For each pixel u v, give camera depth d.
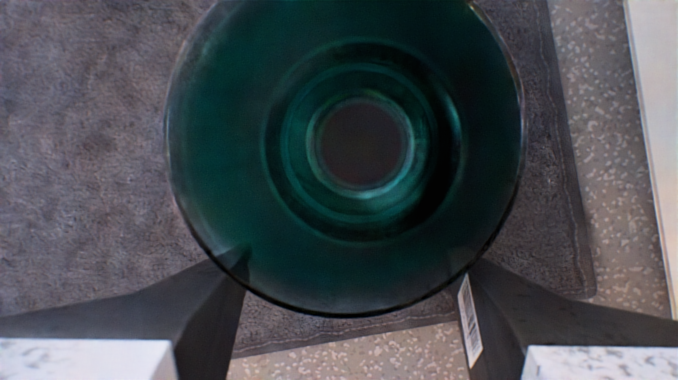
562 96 0.176
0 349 0.072
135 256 0.202
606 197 0.183
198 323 0.087
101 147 0.198
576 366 0.069
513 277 0.105
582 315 0.085
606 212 0.184
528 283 0.102
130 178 0.198
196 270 0.109
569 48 0.178
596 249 0.186
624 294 0.187
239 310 0.120
